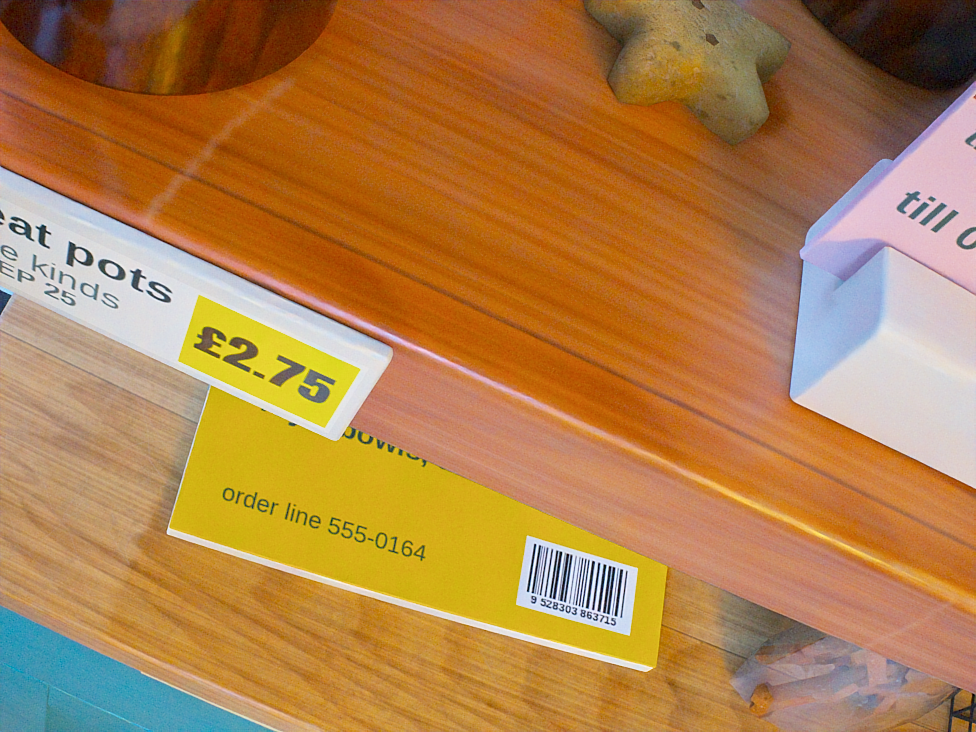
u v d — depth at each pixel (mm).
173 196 151
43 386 466
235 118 160
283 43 160
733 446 166
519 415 160
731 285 179
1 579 426
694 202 184
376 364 154
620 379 164
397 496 491
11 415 455
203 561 460
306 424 173
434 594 478
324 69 170
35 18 147
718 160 191
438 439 171
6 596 427
